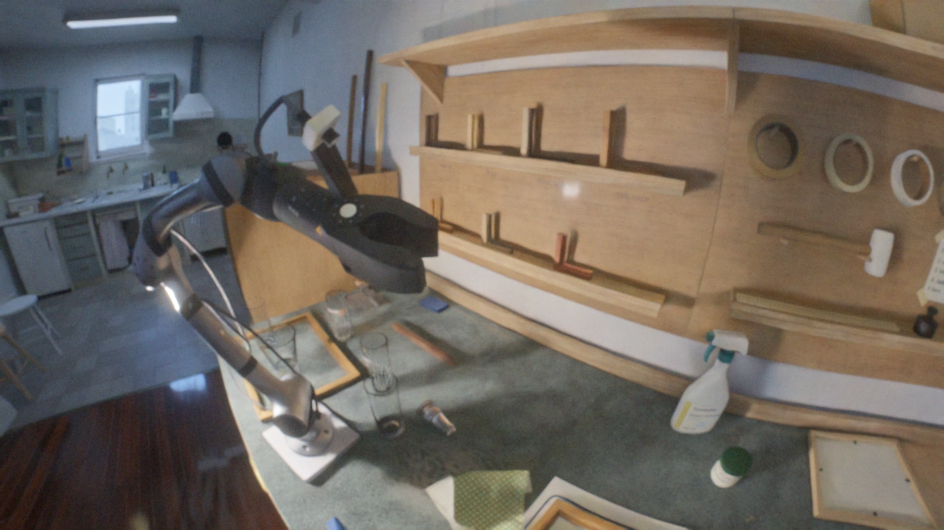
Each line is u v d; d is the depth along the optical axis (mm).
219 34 2515
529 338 889
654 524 305
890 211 311
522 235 876
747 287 530
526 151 779
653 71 599
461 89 941
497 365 761
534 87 785
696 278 600
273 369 609
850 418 317
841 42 271
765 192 494
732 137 522
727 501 306
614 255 716
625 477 423
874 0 237
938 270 218
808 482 258
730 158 531
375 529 296
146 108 1902
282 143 2427
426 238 344
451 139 997
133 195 1806
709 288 583
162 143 2302
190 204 297
